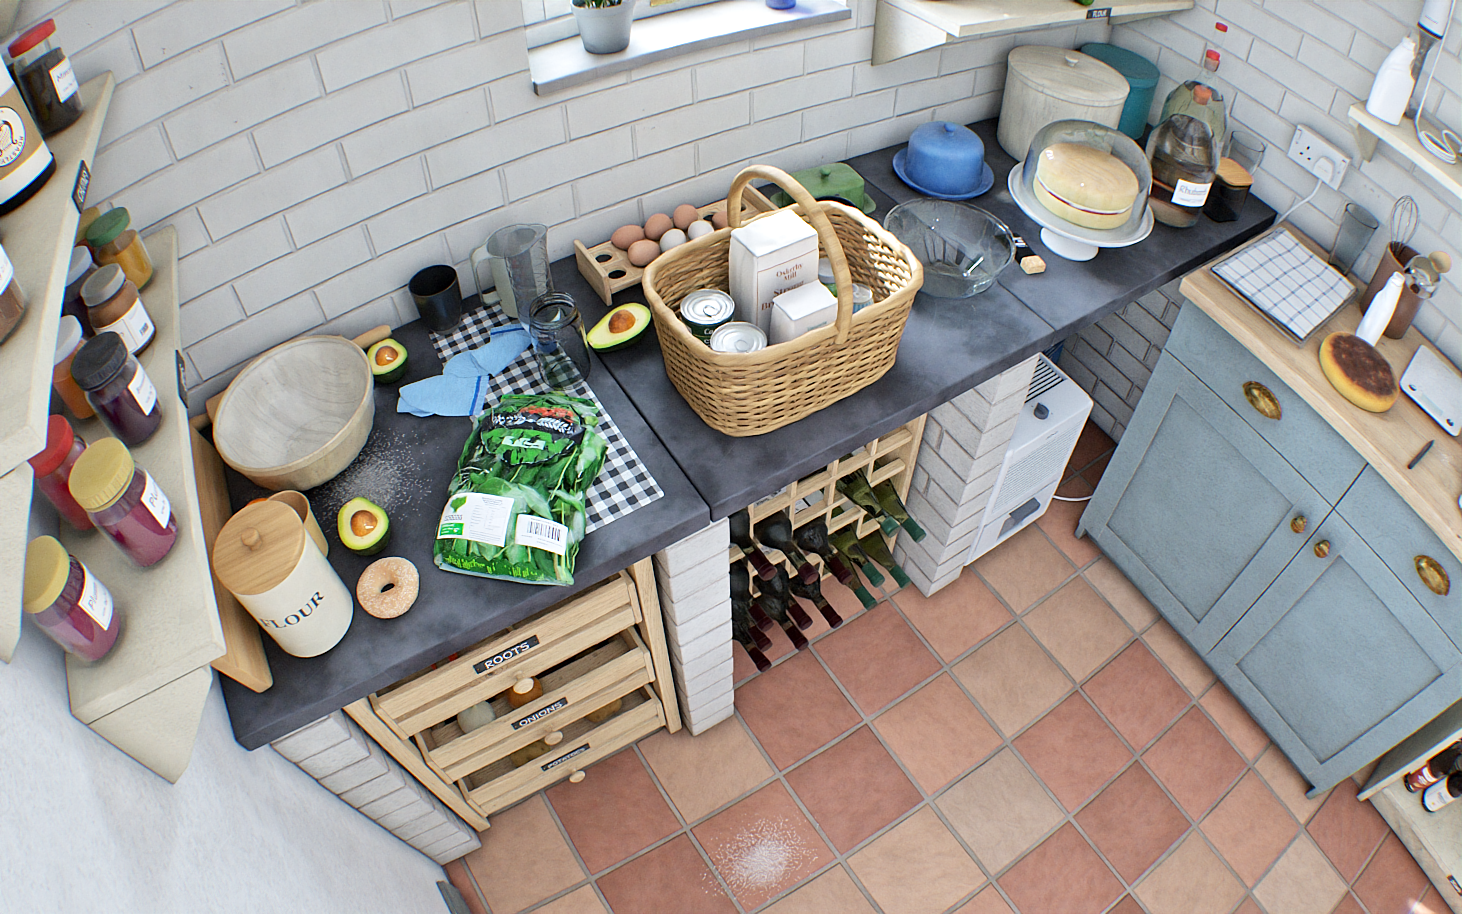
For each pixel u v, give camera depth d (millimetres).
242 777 818
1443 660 1124
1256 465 1455
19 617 413
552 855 1609
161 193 913
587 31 1175
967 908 1523
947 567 1932
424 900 1288
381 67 1001
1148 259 1446
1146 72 1654
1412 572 1159
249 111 923
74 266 715
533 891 1554
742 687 1872
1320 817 1552
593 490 1104
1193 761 1696
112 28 713
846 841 1635
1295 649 1510
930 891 1553
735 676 1890
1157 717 1778
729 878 1586
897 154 1616
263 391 1127
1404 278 1186
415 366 1260
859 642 1943
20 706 420
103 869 424
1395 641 1240
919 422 1654
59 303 447
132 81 781
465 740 1334
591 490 1104
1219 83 1581
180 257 995
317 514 1077
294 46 901
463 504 1016
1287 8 1312
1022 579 2043
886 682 1875
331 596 915
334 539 1051
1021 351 1286
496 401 1208
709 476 1120
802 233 1129
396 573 991
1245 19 1424
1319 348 1303
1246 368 1391
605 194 1386
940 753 1758
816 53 1405
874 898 1550
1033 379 1833
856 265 1277
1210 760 1693
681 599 1317
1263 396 1361
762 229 1133
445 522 1017
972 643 1932
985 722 1801
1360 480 1223
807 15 1316
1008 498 1879
